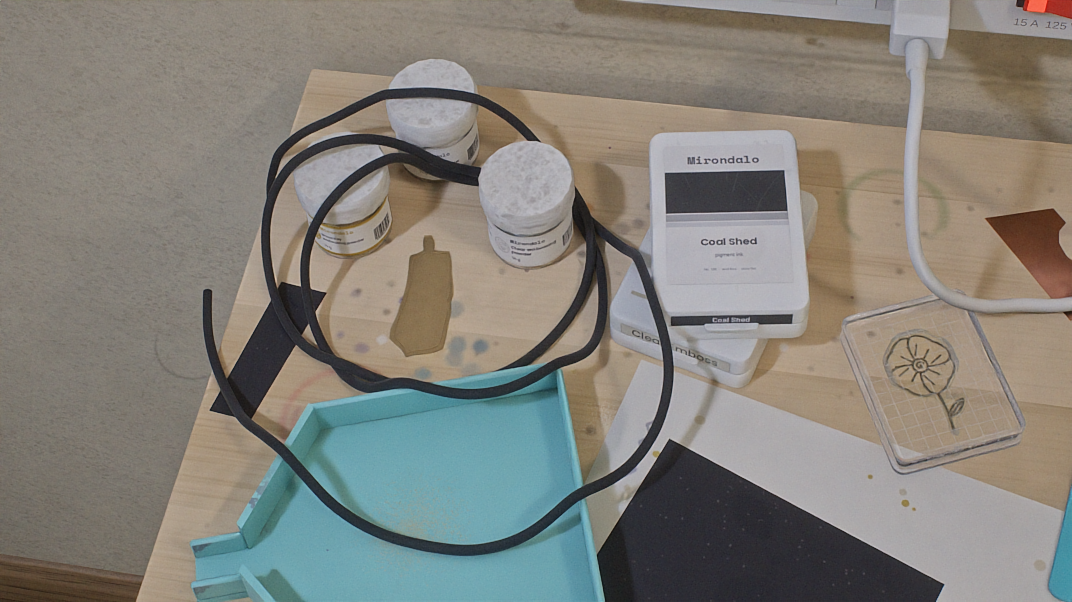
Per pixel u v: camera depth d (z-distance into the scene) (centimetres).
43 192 104.8
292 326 78.5
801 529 71.2
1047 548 69.9
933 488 71.9
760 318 73.0
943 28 71.5
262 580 71.1
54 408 126.2
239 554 71.9
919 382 74.9
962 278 78.0
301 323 79.1
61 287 112.9
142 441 127.6
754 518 71.6
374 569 71.0
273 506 72.9
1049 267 78.0
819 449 73.3
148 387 121.1
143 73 94.0
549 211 76.6
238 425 76.1
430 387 73.1
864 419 74.1
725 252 74.5
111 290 112.0
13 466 135.1
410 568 70.9
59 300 114.2
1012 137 84.8
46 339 118.6
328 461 74.2
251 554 71.9
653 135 84.2
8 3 91.6
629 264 79.8
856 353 76.0
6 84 97.1
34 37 93.4
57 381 123.0
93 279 111.4
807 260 79.2
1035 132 84.2
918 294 77.7
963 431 73.4
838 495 72.0
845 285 78.2
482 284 79.7
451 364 77.2
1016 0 74.0
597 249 79.8
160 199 103.0
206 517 73.5
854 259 79.0
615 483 73.1
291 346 78.4
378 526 71.6
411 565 71.0
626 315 75.5
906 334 76.4
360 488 73.3
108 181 102.5
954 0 74.7
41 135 100.3
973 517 70.9
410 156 79.8
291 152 85.3
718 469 73.1
